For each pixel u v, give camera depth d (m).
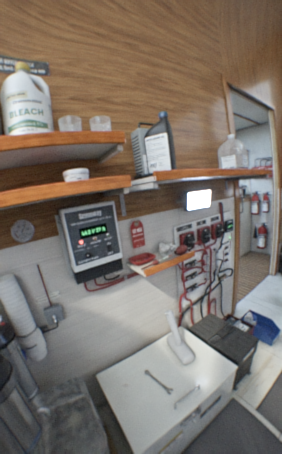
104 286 0.836
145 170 0.765
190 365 0.813
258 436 0.662
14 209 0.596
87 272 0.712
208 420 0.736
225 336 1.003
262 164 2.404
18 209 0.604
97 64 0.647
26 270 0.647
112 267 0.768
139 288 0.945
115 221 0.723
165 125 0.580
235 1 1.041
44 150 0.470
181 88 0.896
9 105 0.410
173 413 0.596
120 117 0.749
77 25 0.571
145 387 0.732
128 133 0.782
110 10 0.624
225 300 1.446
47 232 0.672
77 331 0.794
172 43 0.817
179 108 0.909
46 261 0.684
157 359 0.882
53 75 0.572
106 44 0.645
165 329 1.104
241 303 1.699
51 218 0.672
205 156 1.065
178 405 0.626
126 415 0.610
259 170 0.858
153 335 1.057
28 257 0.646
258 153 2.405
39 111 0.448
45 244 0.674
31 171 0.607
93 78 0.653
